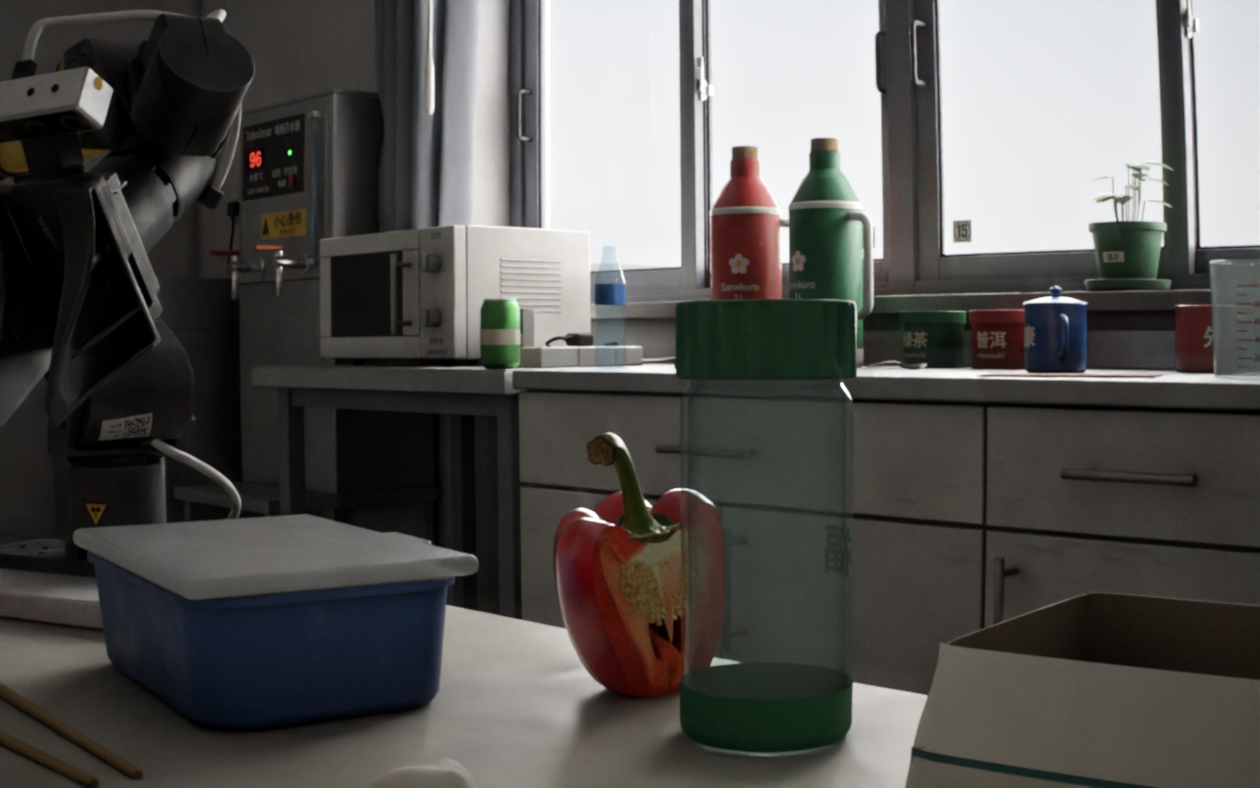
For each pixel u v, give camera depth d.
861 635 1.967
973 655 0.405
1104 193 2.337
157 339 0.796
